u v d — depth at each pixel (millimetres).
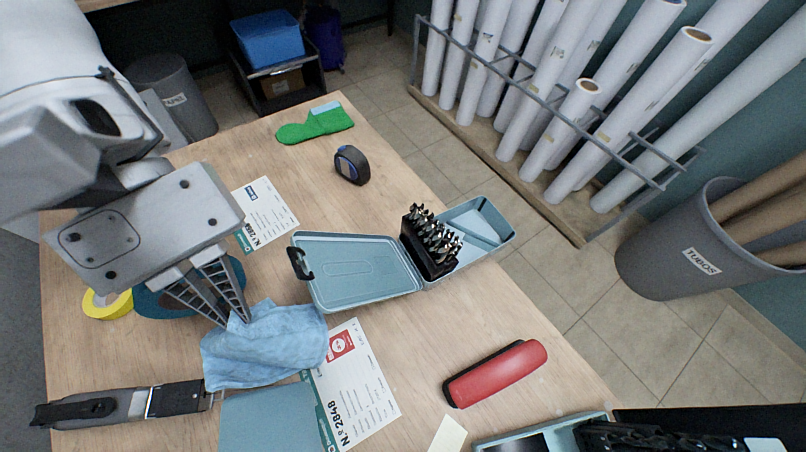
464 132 1800
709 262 1017
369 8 2335
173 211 202
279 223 491
